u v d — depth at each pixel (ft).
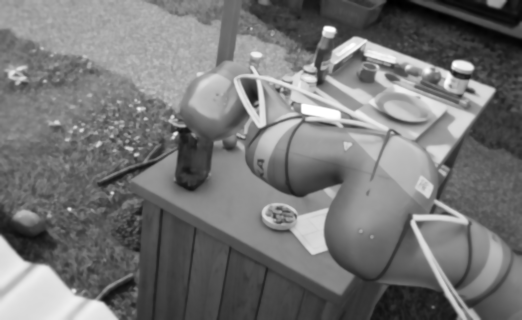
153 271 5.806
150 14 15.282
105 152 10.313
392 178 2.980
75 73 12.326
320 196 5.509
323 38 7.025
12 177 9.430
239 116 3.755
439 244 3.192
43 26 13.837
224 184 5.440
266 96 3.653
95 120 11.054
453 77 7.400
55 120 10.794
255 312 5.307
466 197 10.831
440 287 3.270
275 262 4.775
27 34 13.399
